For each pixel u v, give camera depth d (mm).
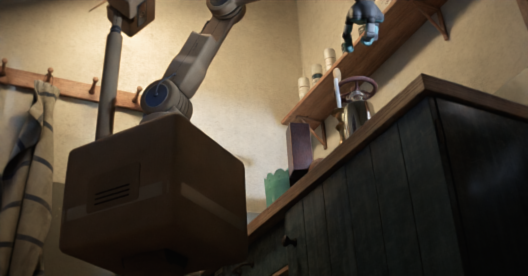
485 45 1784
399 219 1182
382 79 2285
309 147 1710
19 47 2269
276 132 2662
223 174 1487
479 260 1014
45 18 2393
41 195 1909
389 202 1223
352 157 1388
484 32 1797
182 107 1652
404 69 2163
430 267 1068
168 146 1330
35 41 2317
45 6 2421
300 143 1712
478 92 1242
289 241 1549
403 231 1162
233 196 1501
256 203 2432
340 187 1411
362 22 1644
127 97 2371
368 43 1630
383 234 1221
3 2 2332
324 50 2518
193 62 1670
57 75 2291
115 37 1837
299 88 2672
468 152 1143
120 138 1420
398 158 1223
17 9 2348
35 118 1997
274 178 1797
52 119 2096
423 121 1169
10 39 2267
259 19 2967
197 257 1431
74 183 1434
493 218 1085
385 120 1267
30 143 2008
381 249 1217
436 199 1091
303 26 3030
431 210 1098
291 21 3068
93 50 2428
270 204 1785
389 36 2148
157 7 2702
